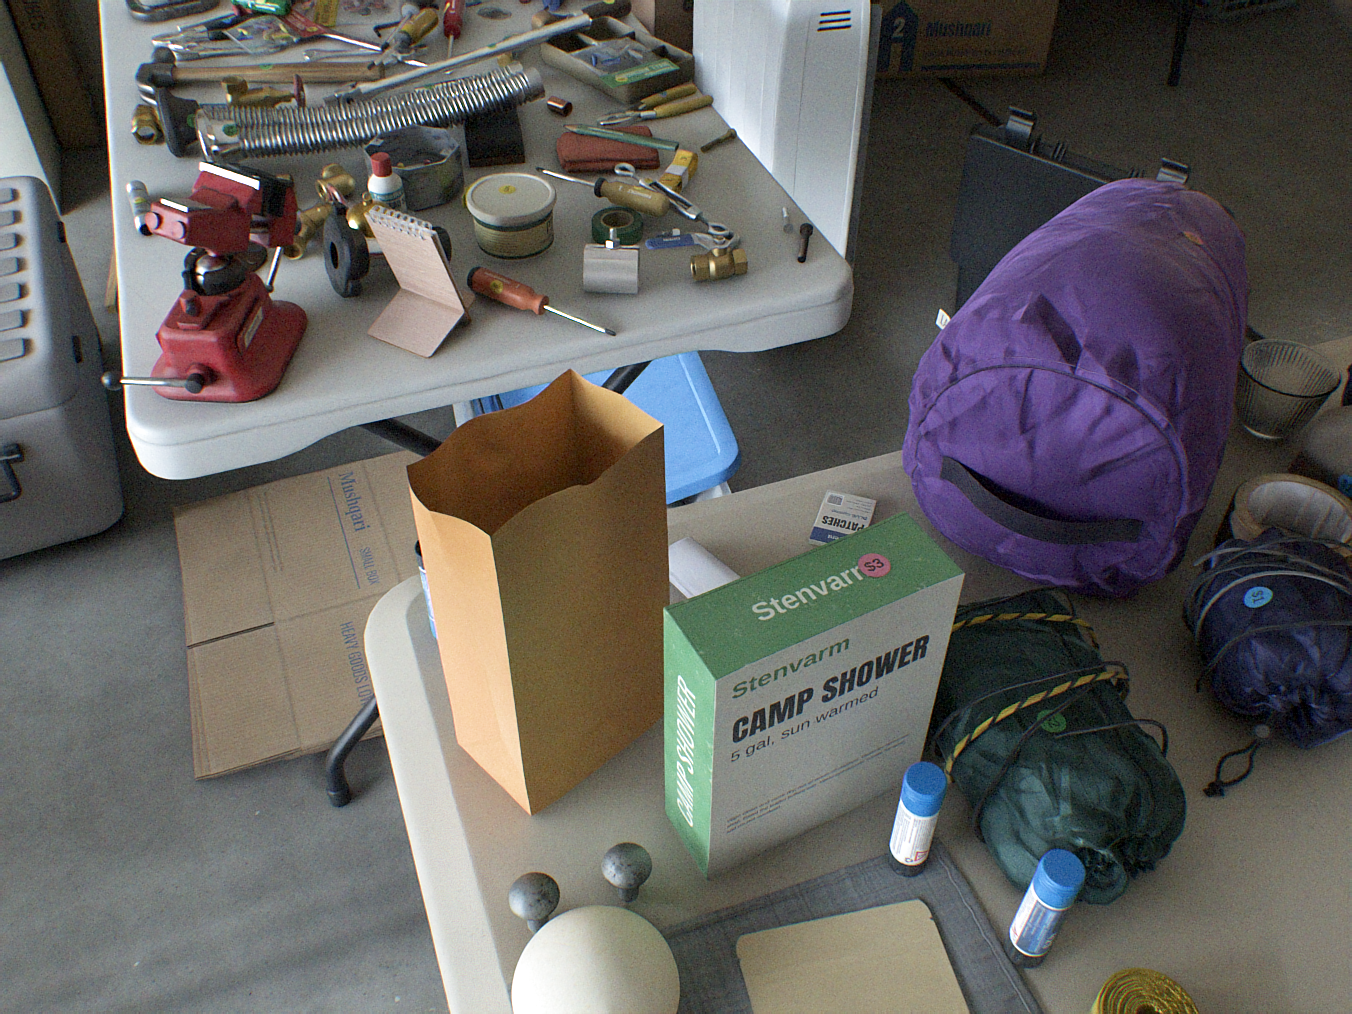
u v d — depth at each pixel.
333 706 1.779
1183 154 3.048
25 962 1.525
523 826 0.827
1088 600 0.976
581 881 0.798
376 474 2.144
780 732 0.723
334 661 1.840
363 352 1.216
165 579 1.998
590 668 0.791
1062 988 0.746
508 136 1.486
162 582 1.993
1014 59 3.338
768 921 0.776
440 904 0.798
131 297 1.286
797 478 1.099
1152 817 0.769
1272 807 0.838
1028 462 0.887
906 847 0.777
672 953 0.761
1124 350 0.844
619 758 0.867
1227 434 0.895
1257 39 3.553
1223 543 0.914
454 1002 0.753
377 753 1.751
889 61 3.321
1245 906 0.785
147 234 1.372
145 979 1.509
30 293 1.938
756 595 0.698
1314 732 0.844
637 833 0.823
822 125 2.134
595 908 0.743
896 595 0.698
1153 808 0.767
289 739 1.737
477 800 0.842
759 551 1.016
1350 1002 0.740
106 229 2.788
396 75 1.610
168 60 1.671
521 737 0.773
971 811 0.836
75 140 3.049
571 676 0.779
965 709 0.822
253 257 1.330
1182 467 0.853
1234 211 2.848
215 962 1.525
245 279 1.169
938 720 0.844
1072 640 0.859
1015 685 0.808
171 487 2.159
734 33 2.270
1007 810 0.792
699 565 0.967
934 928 0.771
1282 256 2.707
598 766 0.860
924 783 0.741
